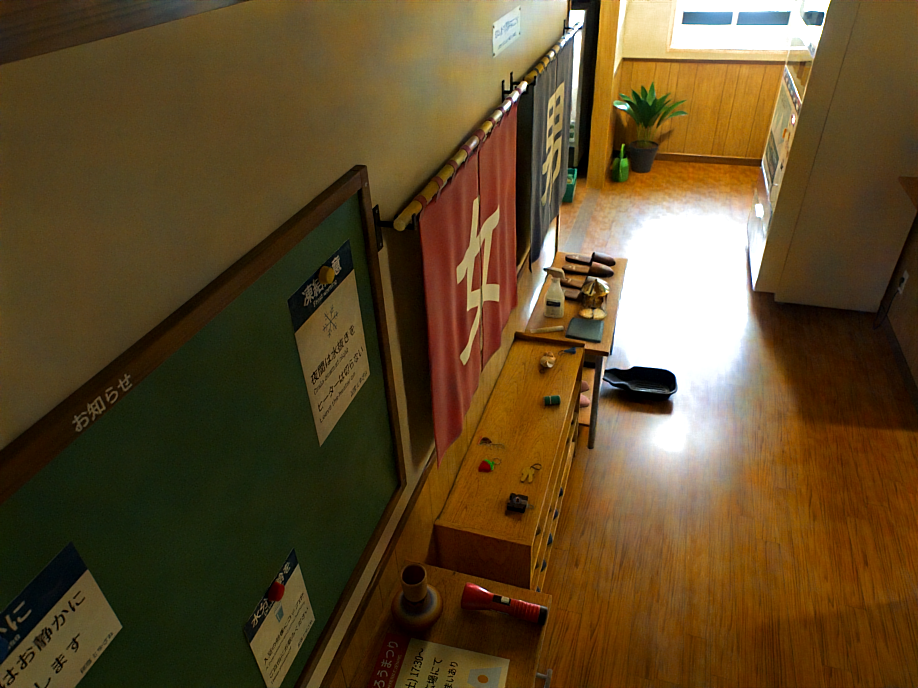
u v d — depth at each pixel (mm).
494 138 1743
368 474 1346
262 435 933
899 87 3225
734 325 3900
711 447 3069
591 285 2862
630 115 5724
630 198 5524
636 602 2422
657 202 5436
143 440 705
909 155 3377
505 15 1903
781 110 3995
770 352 3667
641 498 2828
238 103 798
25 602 592
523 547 1868
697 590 2455
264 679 1042
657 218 5178
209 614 870
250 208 850
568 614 2390
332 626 1252
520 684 1427
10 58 515
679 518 2733
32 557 592
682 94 5870
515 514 1974
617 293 3098
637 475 2938
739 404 3313
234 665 950
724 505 2783
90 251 619
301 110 934
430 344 1468
